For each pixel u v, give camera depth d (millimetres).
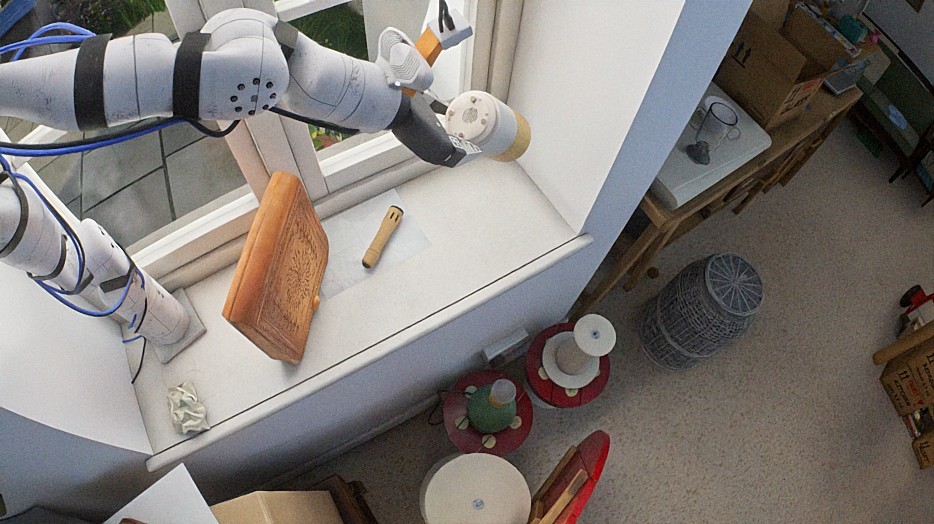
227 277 846
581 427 1597
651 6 500
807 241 2102
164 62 256
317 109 387
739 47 1092
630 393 1668
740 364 1743
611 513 1441
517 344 1373
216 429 702
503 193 985
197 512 583
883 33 2275
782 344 1796
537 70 795
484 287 883
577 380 1344
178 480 603
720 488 1483
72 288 469
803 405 1652
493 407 1124
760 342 1797
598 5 580
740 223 2113
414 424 1570
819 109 1316
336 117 413
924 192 2525
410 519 1404
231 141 646
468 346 1210
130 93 249
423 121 480
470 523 1033
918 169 2405
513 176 1010
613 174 778
